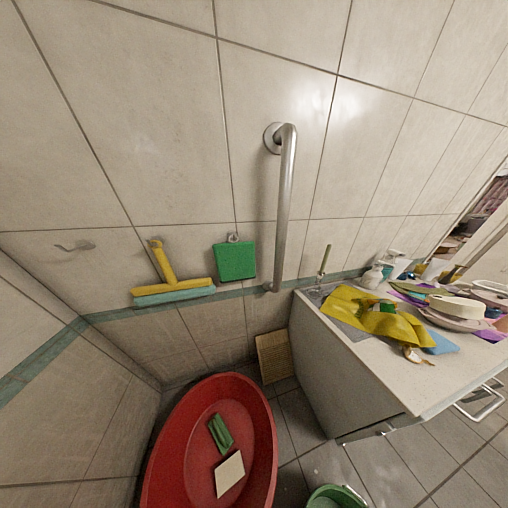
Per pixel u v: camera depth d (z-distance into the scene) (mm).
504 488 475
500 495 463
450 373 304
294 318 678
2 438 243
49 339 327
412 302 526
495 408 293
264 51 240
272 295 603
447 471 506
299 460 531
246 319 642
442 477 495
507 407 664
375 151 392
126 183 280
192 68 228
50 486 287
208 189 325
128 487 451
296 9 227
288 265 534
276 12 223
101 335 454
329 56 266
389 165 428
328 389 504
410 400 262
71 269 332
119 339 489
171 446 526
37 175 242
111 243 327
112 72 210
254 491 447
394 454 542
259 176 342
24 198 251
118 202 292
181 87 236
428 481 488
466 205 660
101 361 439
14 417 259
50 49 187
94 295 381
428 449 552
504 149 534
